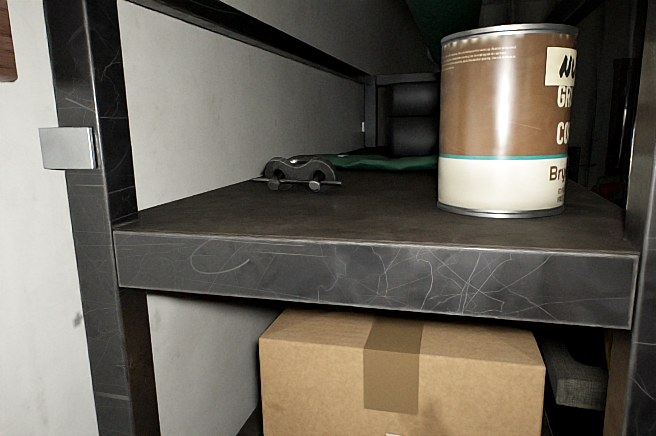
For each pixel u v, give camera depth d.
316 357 0.451
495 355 0.419
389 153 0.985
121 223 0.365
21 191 0.337
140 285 0.357
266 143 0.759
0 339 0.325
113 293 0.364
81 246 0.364
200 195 0.516
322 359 0.450
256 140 0.722
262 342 0.463
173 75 0.510
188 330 0.555
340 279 0.311
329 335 0.466
